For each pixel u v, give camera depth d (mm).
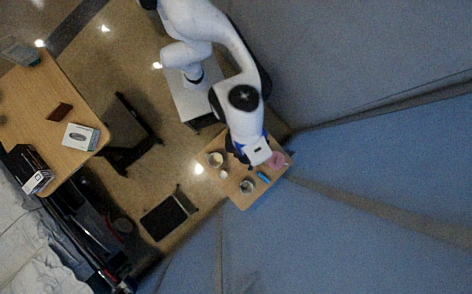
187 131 1681
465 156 312
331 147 863
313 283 363
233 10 1141
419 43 496
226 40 402
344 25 658
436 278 212
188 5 330
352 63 752
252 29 1139
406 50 542
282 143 1723
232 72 1816
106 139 805
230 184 934
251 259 601
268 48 1157
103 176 1528
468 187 267
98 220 1215
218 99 373
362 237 366
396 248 293
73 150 778
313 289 351
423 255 249
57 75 807
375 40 605
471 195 254
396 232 316
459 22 382
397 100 692
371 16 558
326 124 1194
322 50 832
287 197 787
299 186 787
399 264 268
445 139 384
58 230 882
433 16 421
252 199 940
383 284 262
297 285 387
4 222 763
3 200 775
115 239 1216
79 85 1594
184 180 1622
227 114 346
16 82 772
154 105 1669
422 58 517
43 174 695
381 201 402
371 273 292
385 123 656
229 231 946
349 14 612
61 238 862
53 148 765
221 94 363
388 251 300
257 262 564
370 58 669
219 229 1076
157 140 1560
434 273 219
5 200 778
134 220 1518
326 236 447
